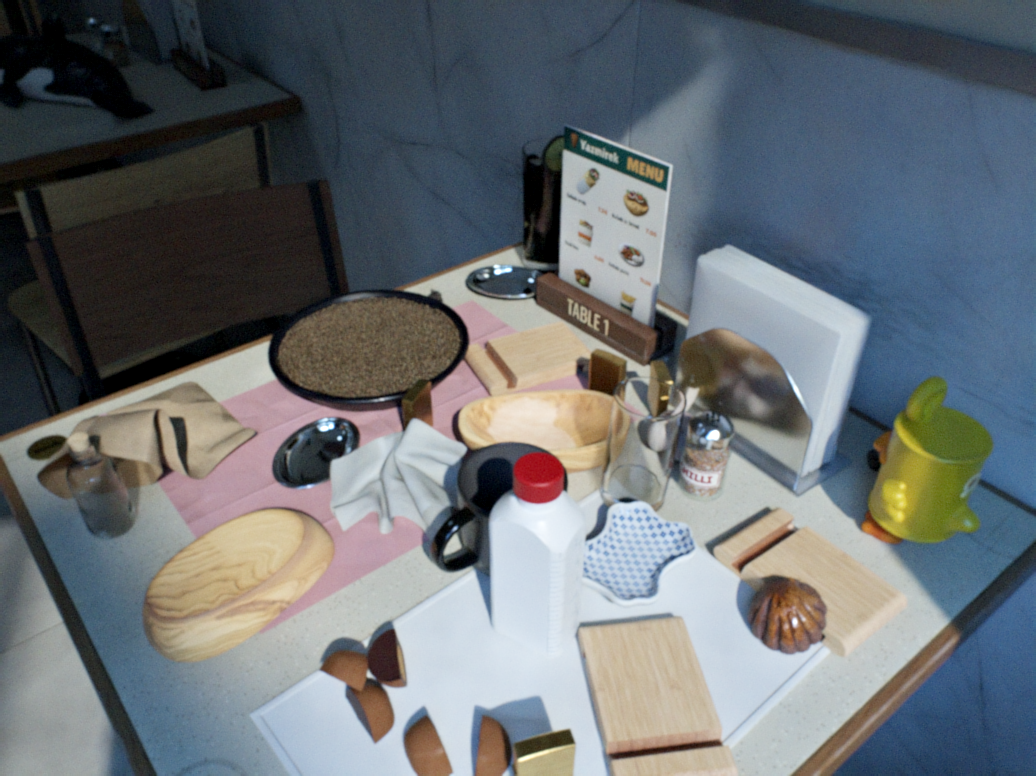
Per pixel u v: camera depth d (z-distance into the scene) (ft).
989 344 2.516
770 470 2.660
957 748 3.218
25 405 6.916
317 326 3.134
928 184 2.477
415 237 5.033
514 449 2.383
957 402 2.668
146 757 1.938
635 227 2.969
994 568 2.366
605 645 2.091
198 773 1.904
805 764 1.920
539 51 3.566
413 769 1.885
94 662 2.132
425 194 4.751
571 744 1.748
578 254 3.255
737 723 1.987
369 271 5.720
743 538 2.373
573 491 2.606
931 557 2.397
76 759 4.537
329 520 2.507
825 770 1.926
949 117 2.360
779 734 1.975
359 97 4.922
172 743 1.960
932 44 2.294
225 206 3.912
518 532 1.906
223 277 4.039
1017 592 2.760
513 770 1.776
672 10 2.955
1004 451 2.608
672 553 2.349
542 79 3.618
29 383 7.149
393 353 3.023
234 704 2.038
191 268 3.956
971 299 2.507
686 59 2.987
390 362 2.953
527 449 2.375
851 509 2.544
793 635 2.090
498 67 3.820
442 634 2.183
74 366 3.802
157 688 2.073
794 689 2.067
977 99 2.285
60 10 9.471
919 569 2.363
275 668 2.115
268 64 5.729
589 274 3.254
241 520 2.331
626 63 3.211
